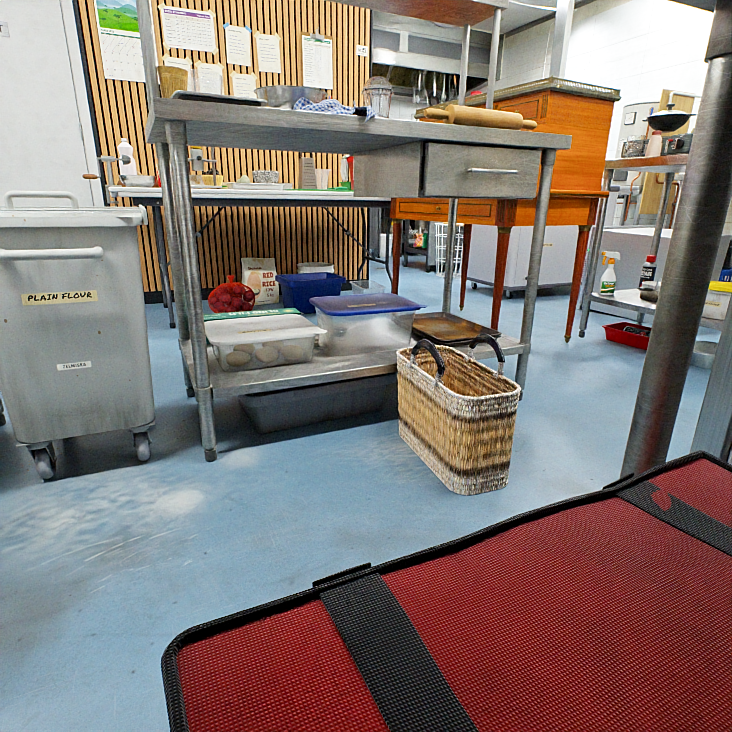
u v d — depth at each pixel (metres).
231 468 1.326
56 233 1.050
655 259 2.637
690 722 0.194
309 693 0.196
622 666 0.215
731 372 0.820
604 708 0.199
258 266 3.287
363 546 1.037
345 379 1.451
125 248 1.118
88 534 1.060
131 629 0.830
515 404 1.191
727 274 3.362
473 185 1.438
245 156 3.299
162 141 1.476
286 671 0.205
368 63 3.441
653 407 0.470
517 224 2.106
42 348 1.114
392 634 0.223
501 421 1.183
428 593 0.250
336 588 0.248
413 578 0.258
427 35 5.247
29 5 2.612
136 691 0.726
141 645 0.801
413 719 0.188
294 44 3.206
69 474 1.285
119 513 1.131
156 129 1.208
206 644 0.217
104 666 0.764
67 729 0.673
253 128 1.163
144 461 1.354
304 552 1.016
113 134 2.951
